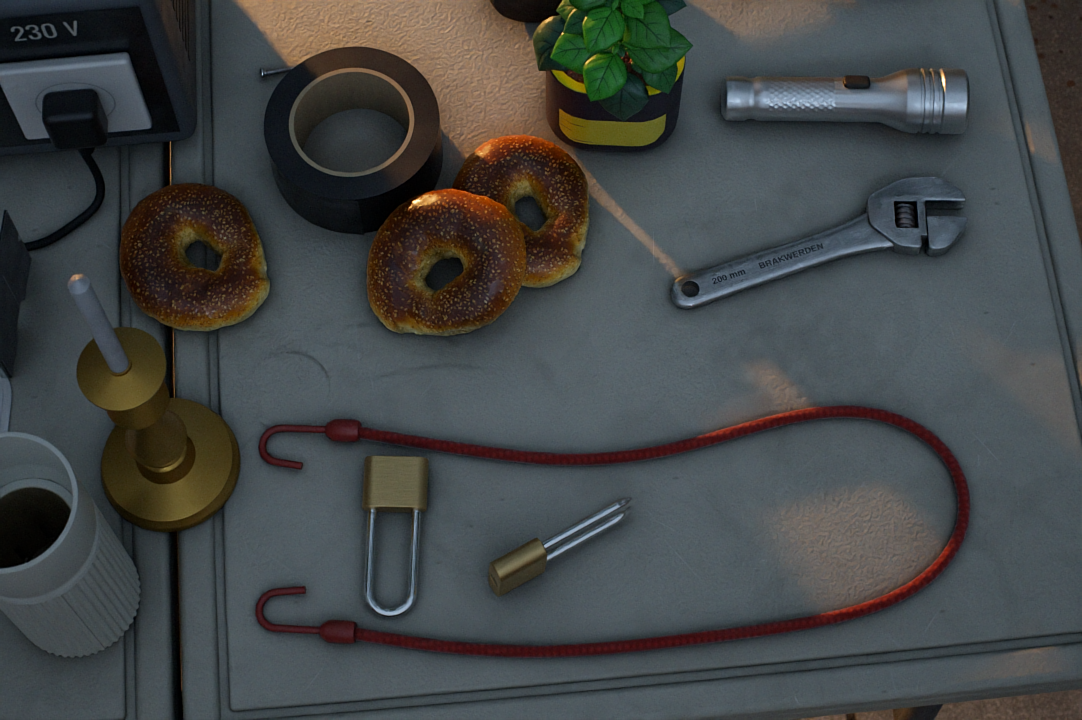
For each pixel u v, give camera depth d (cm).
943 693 115.8
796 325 124.9
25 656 116.4
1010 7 134.5
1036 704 188.8
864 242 126.1
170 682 116.0
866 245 126.0
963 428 122.1
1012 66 132.7
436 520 119.8
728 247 127.1
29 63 117.3
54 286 126.1
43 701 115.3
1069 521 119.6
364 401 122.9
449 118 131.0
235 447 121.0
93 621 111.7
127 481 119.1
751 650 116.5
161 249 123.9
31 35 115.2
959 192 127.0
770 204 128.4
